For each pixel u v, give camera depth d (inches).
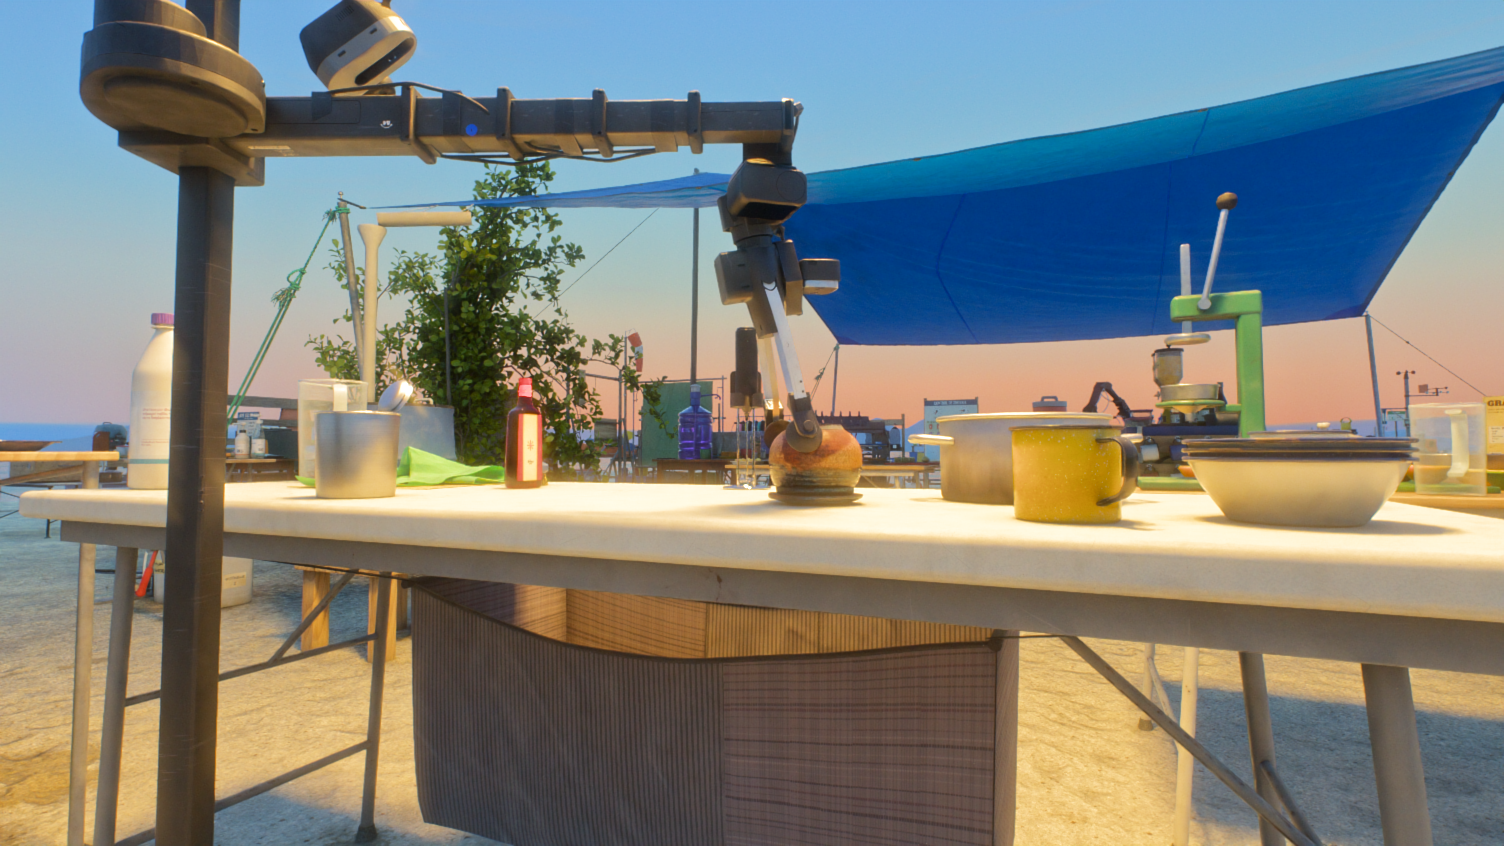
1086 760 73.94
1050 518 23.20
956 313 278.45
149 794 66.90
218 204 30.60
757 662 38.06
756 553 23.49
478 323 203.60
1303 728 82.37
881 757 35.38
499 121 28.23
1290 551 17.83
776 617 54.82
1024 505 24.01
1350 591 17.20
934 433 483.04
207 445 29.95
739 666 38.48
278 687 97.25
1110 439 22.29
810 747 36.90
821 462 30.26
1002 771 37.00
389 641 108.73
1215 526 22.22
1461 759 74.04
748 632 55.58
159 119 26.28
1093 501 22.83
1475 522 23.33
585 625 61.84
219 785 68.68
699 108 28.34
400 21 33.51
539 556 28.50
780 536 23.20
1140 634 19.94
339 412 35.65
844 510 28.43
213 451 30.28
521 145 29.46
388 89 35.74
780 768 37.60
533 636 43.99
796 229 255.28
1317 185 185.85
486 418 204.32
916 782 34.66
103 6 25.92
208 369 30.03
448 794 47.18
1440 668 17.35
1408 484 56.12
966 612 21.84
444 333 200.48
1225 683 98.33
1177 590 18.69
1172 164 187.07
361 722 84.63
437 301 195.50
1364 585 17.10
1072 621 20.65
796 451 30.55
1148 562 18.94
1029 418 30.79
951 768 33.95
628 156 30.07
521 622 57.72
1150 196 195.77
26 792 67.33
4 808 64.31
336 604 150.14
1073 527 21.99
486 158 30.19
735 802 38.63
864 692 35.74
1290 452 21.20
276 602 152.22
